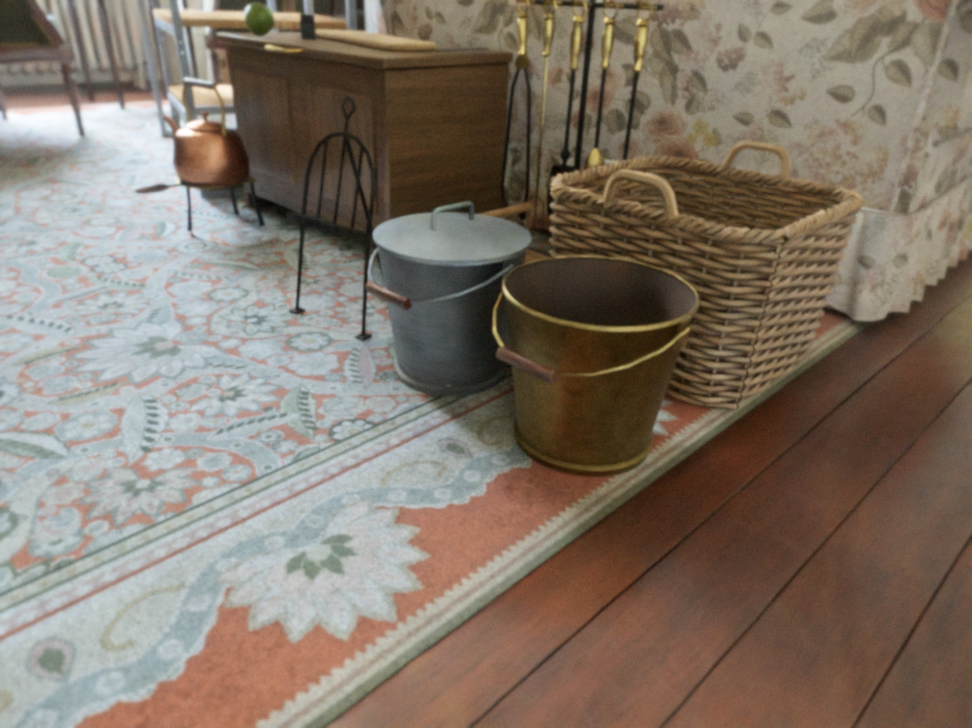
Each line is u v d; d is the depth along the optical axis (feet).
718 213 4.568
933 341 4.649
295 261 5.546
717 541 2.876
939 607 2.615
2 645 2.318
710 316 3.517
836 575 2.735
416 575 2.628
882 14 4.182
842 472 3.329
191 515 2.886
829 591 2.660
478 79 5.414
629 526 2.937
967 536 2.966
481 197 5.875
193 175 5.757
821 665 2.367
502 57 5.456
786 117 4.724
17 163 7.955
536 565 2.710
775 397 3.932
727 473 3.288
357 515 2.914
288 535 2.797
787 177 4.215
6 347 4.117
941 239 5.175
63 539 2.747
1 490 2.995
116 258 5.459
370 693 2.211
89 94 12.001
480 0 5.982
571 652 2.370
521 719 2.150
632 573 2.700
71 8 11.442
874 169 4.511
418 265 3.406
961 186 5.286
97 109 11.241
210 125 5.774
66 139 9.180
